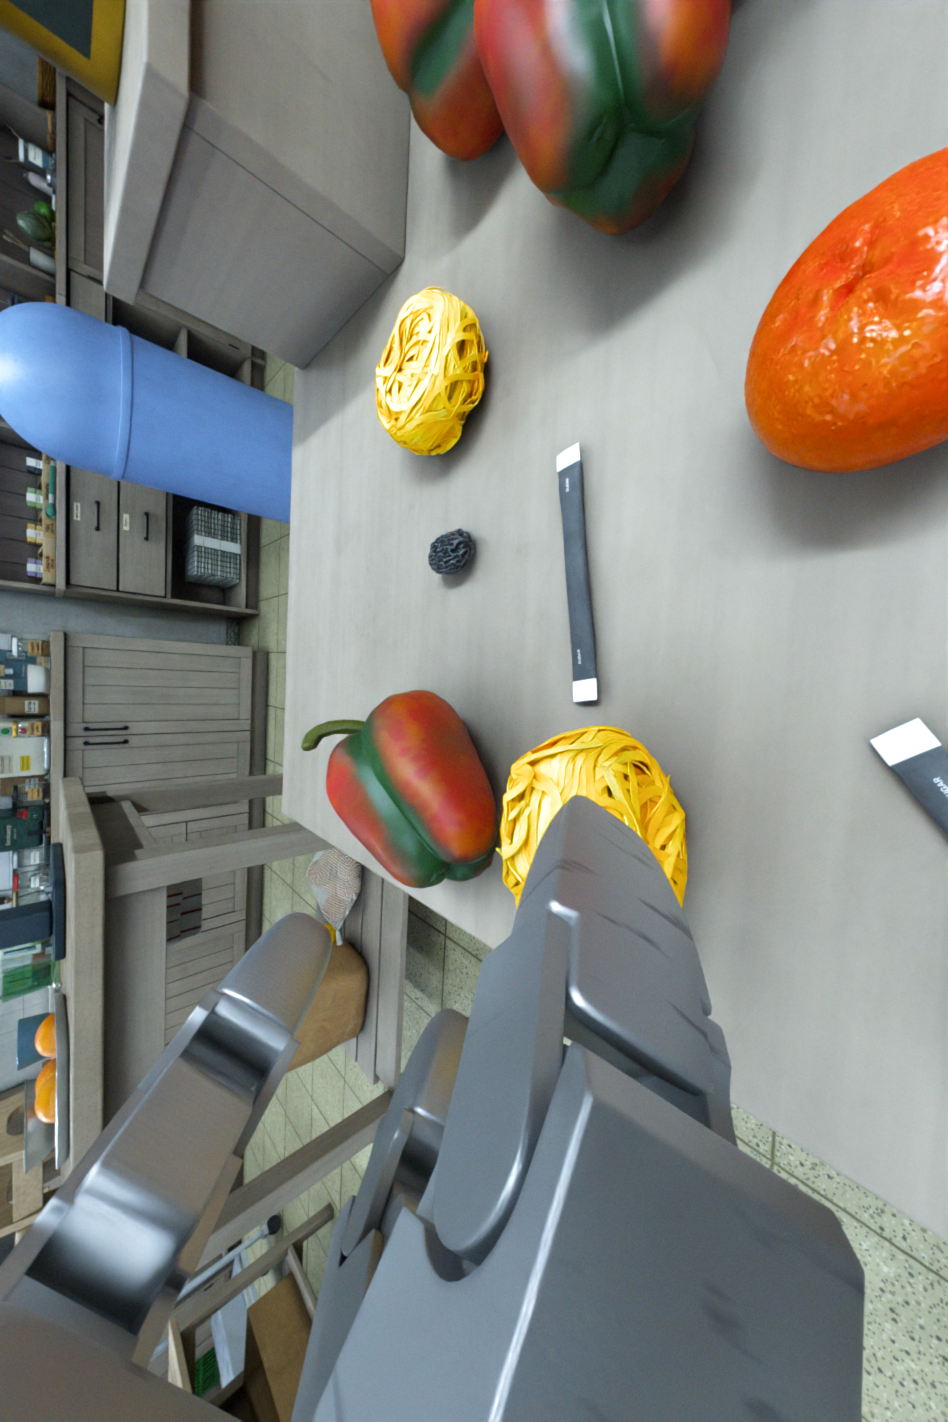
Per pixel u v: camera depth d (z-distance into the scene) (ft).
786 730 0.483
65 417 4.542
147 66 0.664
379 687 1.064
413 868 0.642
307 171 0.840
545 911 0.177
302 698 1.376
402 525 0.995
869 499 0.435
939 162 0.297
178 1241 0.247
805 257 0.356
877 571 0.431
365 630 1.109
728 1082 0.167
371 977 4.249
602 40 0.430
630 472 0.611
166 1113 0.284
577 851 0.211
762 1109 0.500
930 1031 0.405
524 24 0.448
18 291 7.146
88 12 0.776
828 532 0.457
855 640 0.442
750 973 0.508
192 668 7.570
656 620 0.585
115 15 0.789
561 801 0.425
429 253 0.925
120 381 4.647
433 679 0.917
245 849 2.907
